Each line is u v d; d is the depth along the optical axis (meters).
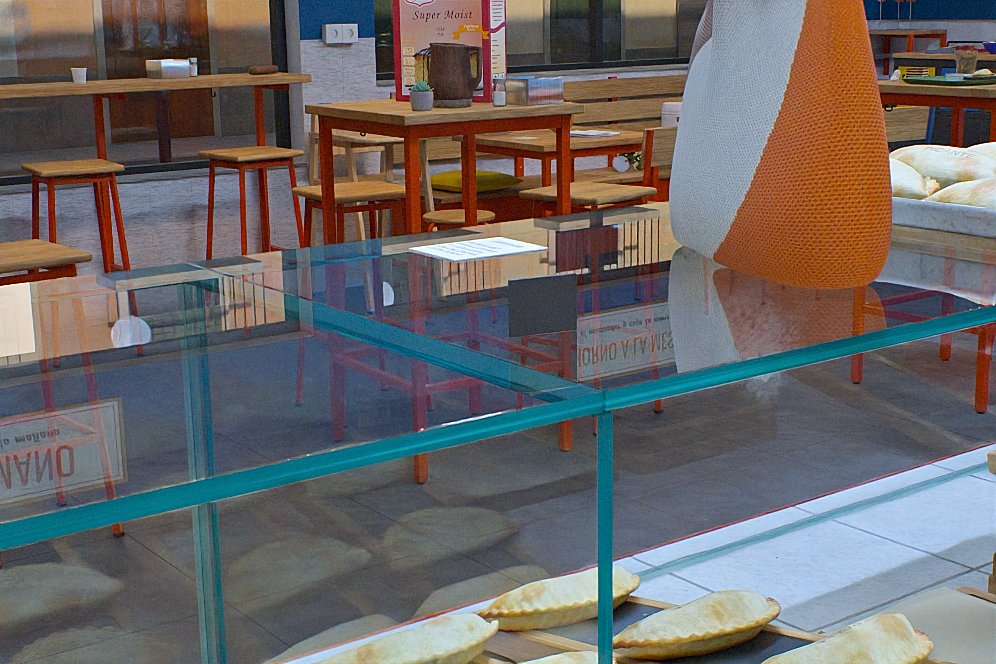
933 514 1.345
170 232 6.560
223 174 6.665
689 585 1.193
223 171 6.649
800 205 0.788
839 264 0.788
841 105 0.774
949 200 0.945
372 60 7.024
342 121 4.326
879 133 0.782
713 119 0.871
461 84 4.151
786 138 0.795
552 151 6.320
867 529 1.310
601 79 7.818
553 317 0.715
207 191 6.633
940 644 1.030
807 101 0.784
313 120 6.686
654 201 6.562
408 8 4.409
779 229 0.802
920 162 1.100
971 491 1.405
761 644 0.935
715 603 0.930
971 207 0.913
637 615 1.037
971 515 1.341
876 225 0.786
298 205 6.166
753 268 0.832
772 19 0.815
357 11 6.931
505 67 4.447
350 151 6.475
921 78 4.977
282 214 6.877
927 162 1.096
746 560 1.244
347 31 6.893
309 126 6.883
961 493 1.399
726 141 0.852
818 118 0.779
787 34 0.800
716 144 0.865
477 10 4.321
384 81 7.102
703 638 0.907
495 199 7.059
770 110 0.809
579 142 6.358
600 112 7.842
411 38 4.426
